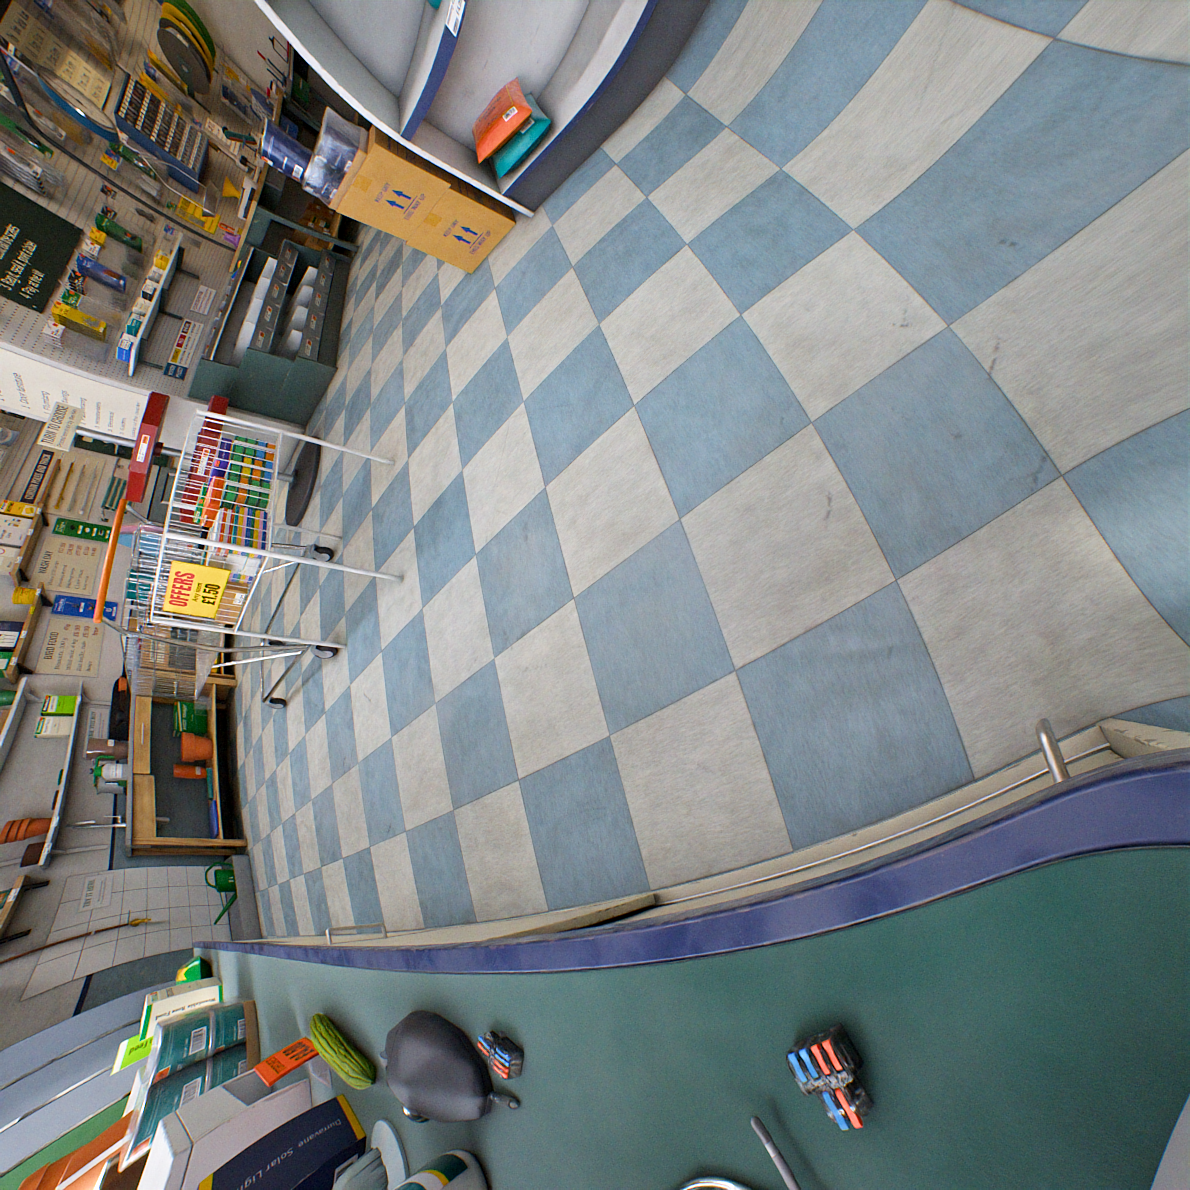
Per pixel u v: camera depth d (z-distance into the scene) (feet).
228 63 15.151
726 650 3.125
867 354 2.664
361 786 6.255
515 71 4.821
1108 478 1.770
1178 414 1.657
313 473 9.265
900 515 2.497
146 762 9.933
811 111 2.976
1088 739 1.566
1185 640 1.573
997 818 0.543
